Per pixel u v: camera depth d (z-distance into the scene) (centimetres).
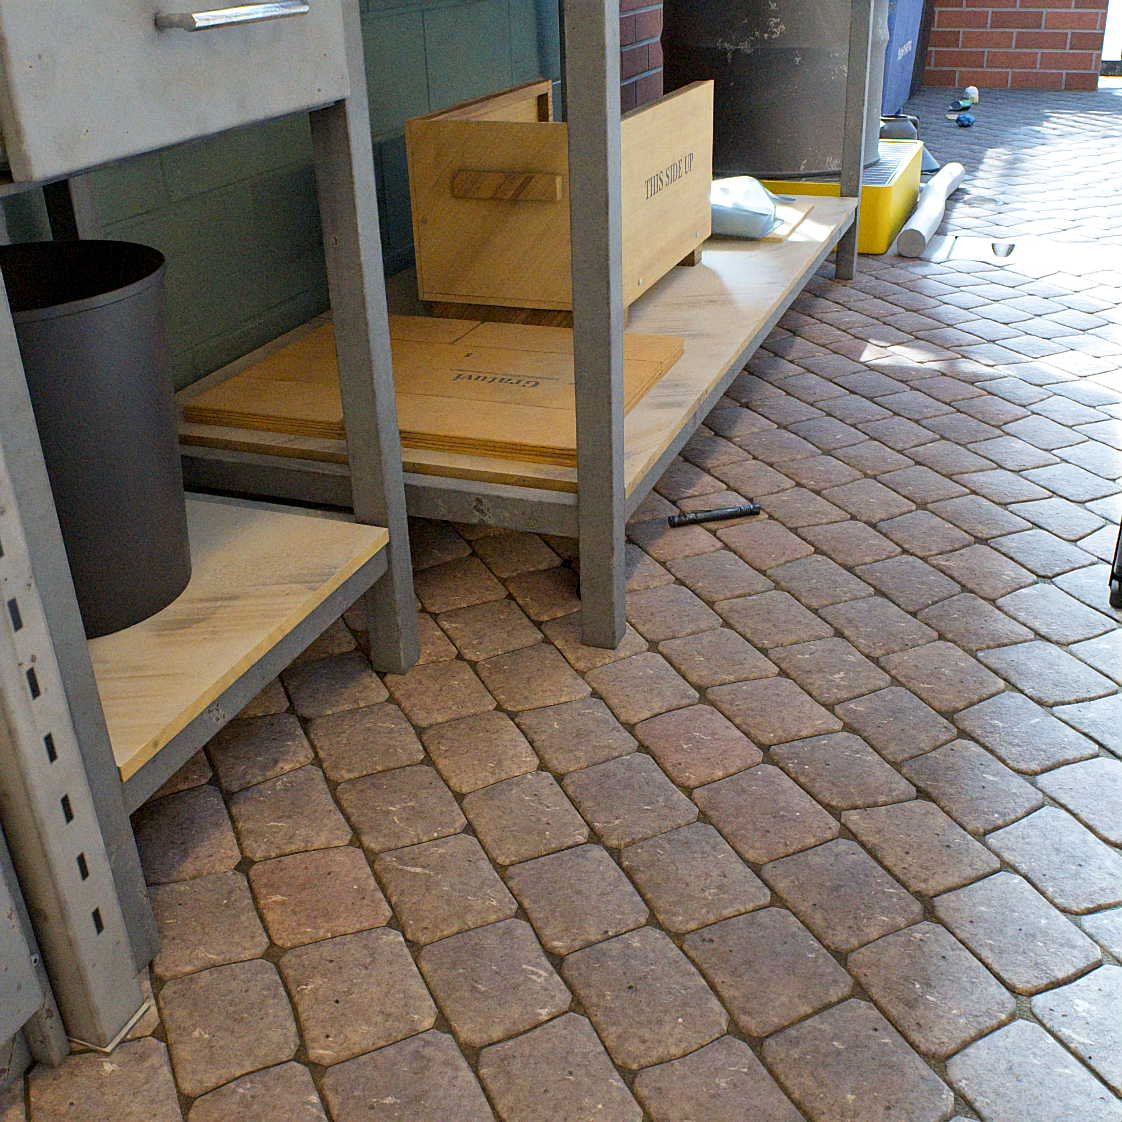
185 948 100.4
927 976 95.3
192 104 86.9
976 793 114.8
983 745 121.9
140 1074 89.2
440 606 149.8
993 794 114.6
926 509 170.0
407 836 112.2
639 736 124.9
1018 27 549.5
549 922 101.9
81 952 86.7
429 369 164.7
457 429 145.0
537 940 100.5
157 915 103.9
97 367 99.4
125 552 107.6
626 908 103.1
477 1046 91.2
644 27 341.7
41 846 82.0
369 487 126.4
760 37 287.8
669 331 184.4
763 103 294.4
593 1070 88.5
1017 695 128.8
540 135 171.3
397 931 101.9
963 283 270.2
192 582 118.3
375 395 121.4
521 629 144.3
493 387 157.5
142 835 113.3
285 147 190.9
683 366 169.9
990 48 557.5
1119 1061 87.3
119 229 159.4
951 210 336.1
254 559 122.2
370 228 116.0
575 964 97.7
